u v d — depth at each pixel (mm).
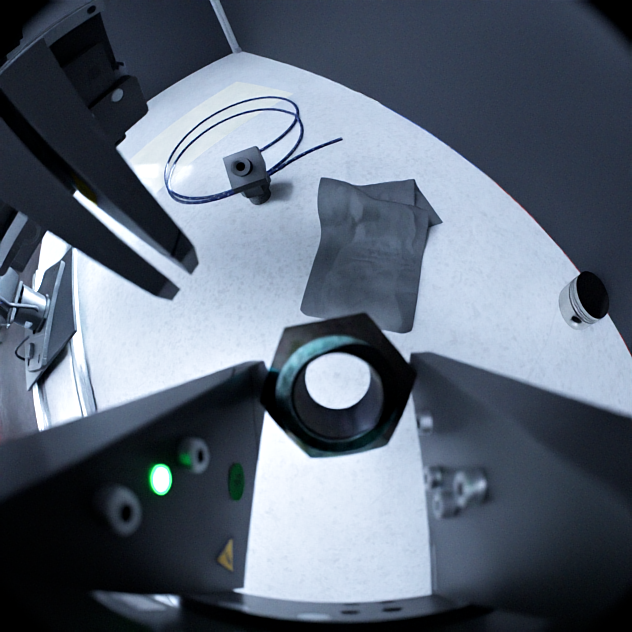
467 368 60
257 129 385
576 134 137
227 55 602
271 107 405
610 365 190
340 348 74
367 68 315
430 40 191
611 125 95
